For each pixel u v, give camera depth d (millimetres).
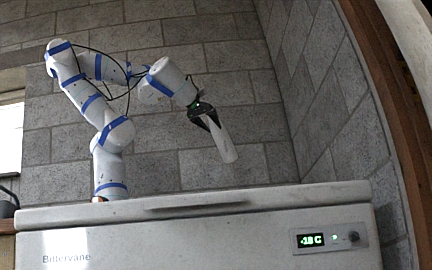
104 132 1366
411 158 801
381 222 964
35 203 1953
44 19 2289
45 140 2039
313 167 1524
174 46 2050
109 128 1350
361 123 1026
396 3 990
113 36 2145
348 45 1001
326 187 911
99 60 1438
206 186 1809
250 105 1875
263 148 1804
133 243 975
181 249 948
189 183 1828
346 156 1175
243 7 2045
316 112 1401
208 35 2031
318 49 1255
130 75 1462
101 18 2202
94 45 2152
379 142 927
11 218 1265
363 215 877
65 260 996
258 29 1985
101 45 2142
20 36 2286
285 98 1795
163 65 1336
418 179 784
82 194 1917
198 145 1870
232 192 958
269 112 1845
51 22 2269
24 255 1021
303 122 1576
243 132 1843
